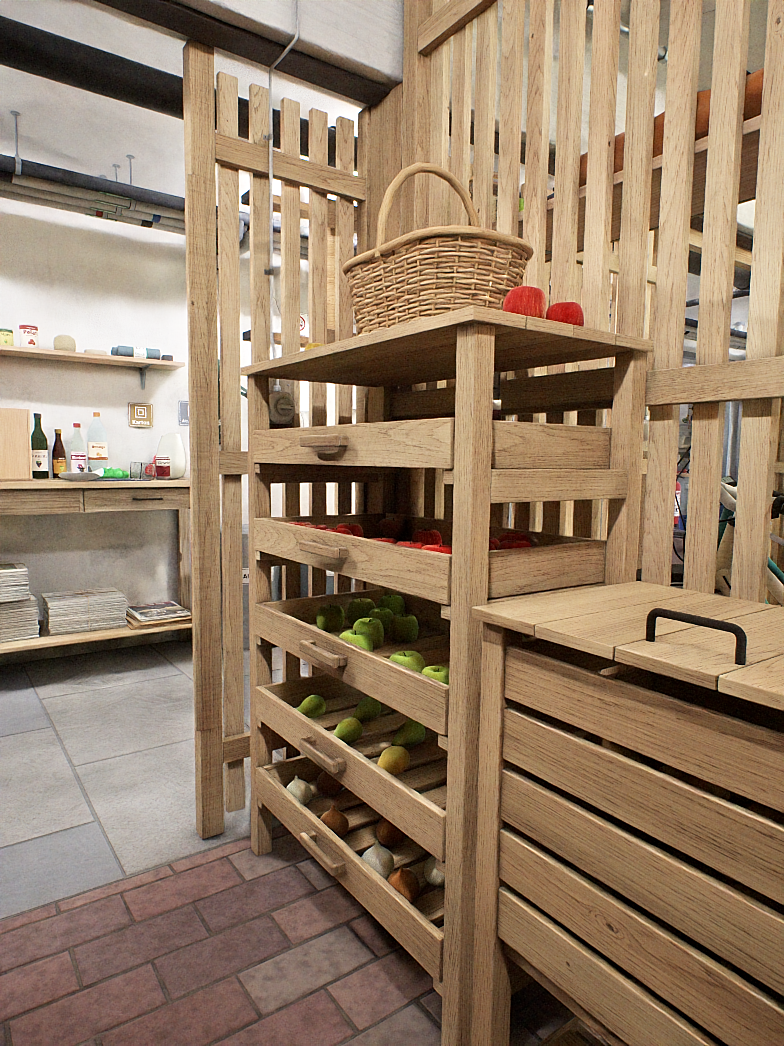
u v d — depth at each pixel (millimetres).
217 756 1736
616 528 1187
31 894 1509
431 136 1665
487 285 1168
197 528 1638
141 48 2087
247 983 1262
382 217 1225
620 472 1149
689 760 671
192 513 1631
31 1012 1193
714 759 649
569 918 810
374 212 1834
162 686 2882
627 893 740
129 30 1980
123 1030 1155
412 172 1253
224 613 1752
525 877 868
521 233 1549
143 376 3382
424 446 1028
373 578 1163
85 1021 1173
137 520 3452
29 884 1544
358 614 1618
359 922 1432
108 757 2199
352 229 1861
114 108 2478
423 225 1709
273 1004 1214
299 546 1322
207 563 1661
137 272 3348
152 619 3117
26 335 2970
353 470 1696
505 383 1421
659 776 701
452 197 1612
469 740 995
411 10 1662
